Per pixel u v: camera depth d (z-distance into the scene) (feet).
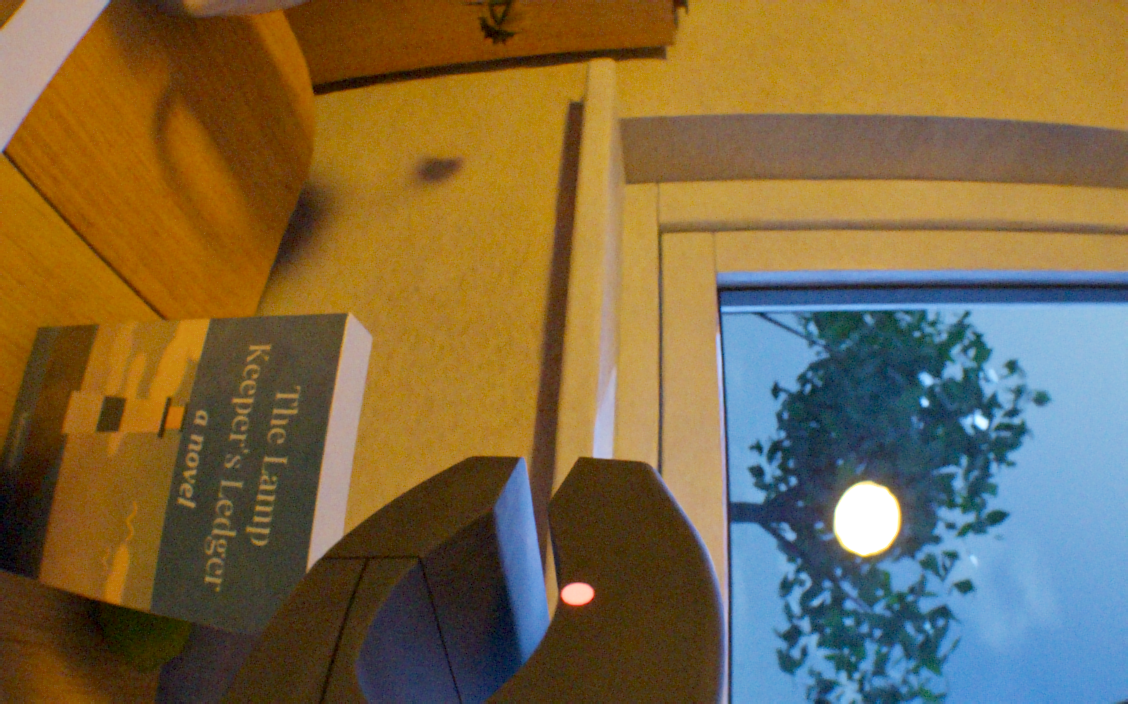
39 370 0.915
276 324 0.869
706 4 2.260
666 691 0.252
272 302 1.798
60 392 0.888
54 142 0.970
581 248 1.522
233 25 1.484
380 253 1.828
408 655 0.335
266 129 1.675
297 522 0.748
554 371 1.557
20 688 0.815
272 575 0.725
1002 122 1.805
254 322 0.877
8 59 0.327
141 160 1.209
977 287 1.957
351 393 0.857
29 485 0.828
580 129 1.975
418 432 1.523
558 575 0.381
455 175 1.946
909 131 1.899
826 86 1.948
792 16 2.167
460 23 2.025
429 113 2.126
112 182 1.130
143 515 0.780
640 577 0.321
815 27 2.119
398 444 1.514
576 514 0.385
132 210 1.193
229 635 1.317
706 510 1.655
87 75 1.030
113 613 0.979
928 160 1.990
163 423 0.833
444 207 1.883
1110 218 1.876
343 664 0.273
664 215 2.117
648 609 0.297
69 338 0.930
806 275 2.008
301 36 2.065
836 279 2.012
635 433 1.750
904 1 2.164
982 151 1.920
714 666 0.263
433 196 1.914
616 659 0.270
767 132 1.976
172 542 0.759
